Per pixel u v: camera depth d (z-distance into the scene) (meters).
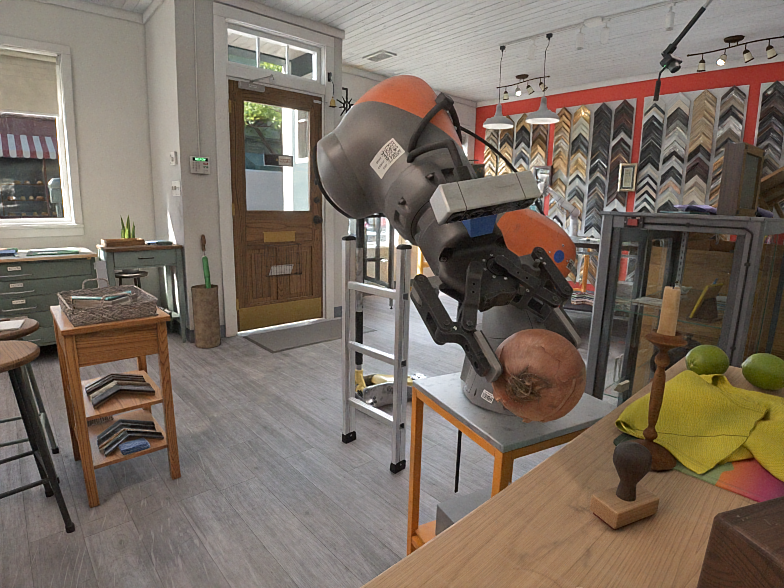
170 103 3.358
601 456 0.482
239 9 3.411
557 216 5.989
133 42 3.661
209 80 3.358
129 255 3.216
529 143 6.162
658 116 4.881
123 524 1.523
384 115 0.449
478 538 0.357
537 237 0.897
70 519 1.467
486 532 0.364
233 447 2.065
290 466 1.929
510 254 0.413
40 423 1.678
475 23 3.811
